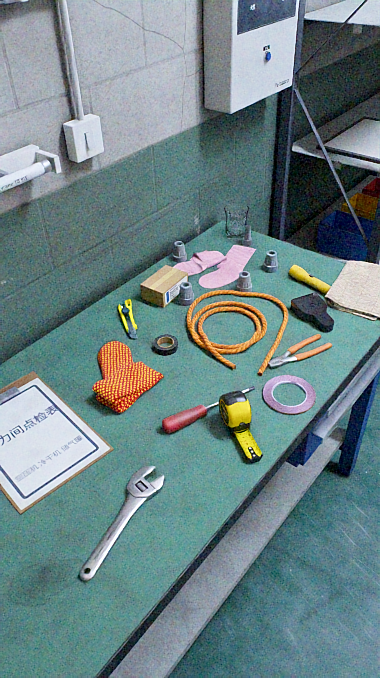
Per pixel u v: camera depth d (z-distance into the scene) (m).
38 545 0.970
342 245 2.180
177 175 1.630
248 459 1.076
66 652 0.832
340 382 1.256
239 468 1.082
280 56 1.627
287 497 1.767
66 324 1.460
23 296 1.347
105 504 1.029
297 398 1.222
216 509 1.013
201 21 1.453
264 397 1.219
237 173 1.881
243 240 1.732
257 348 1.357
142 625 0.866
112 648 0.834
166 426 1.140
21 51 1.090
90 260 1.482
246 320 1.446
